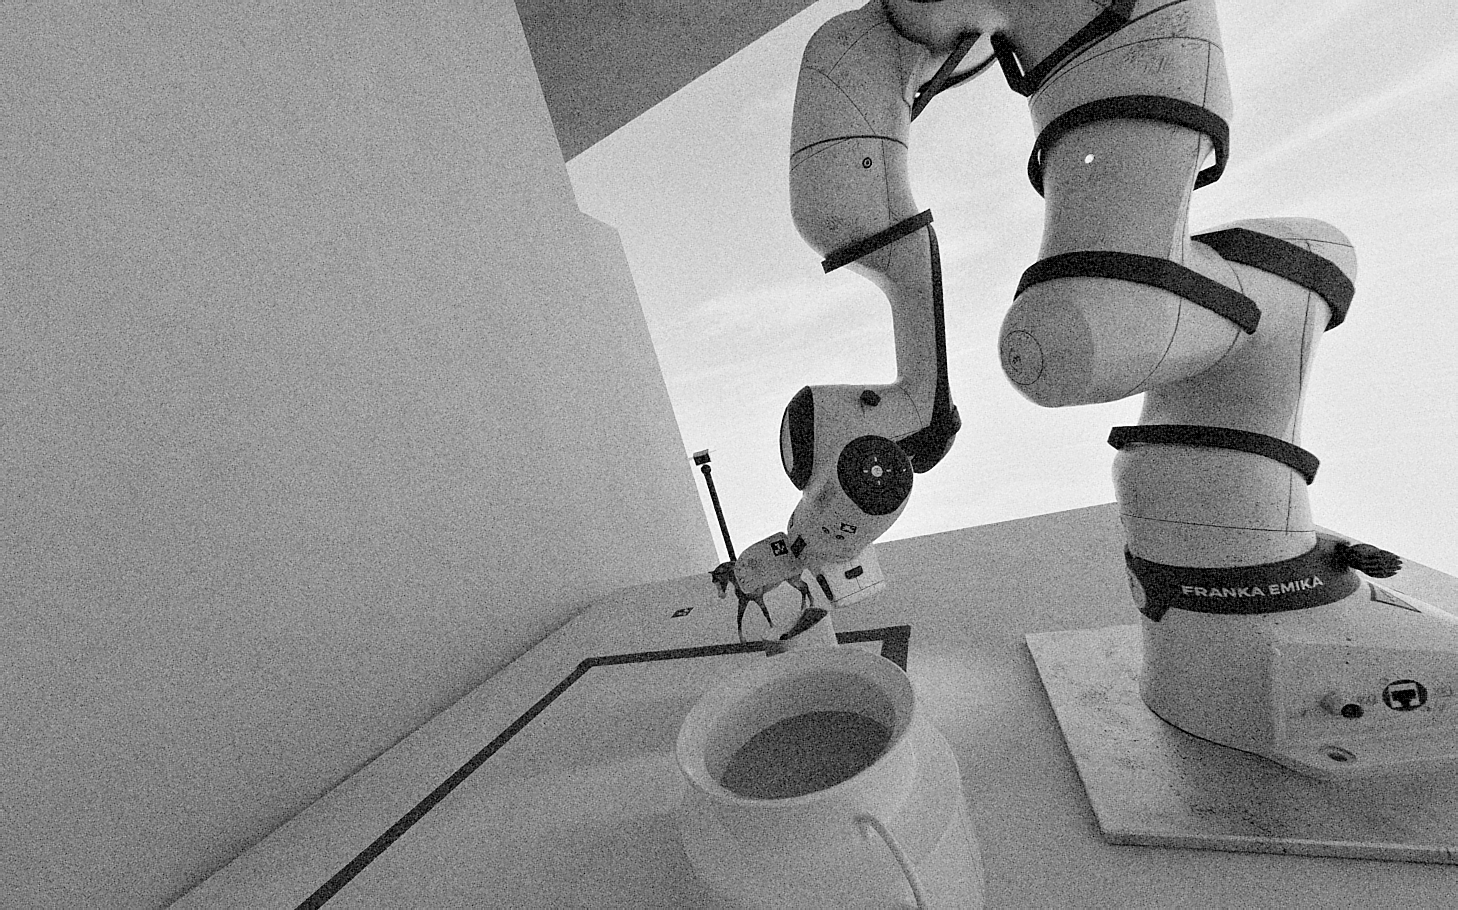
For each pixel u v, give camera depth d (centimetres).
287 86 101.6
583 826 52.2
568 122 280.3
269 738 75.5
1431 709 33.6
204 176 85.2
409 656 96.5
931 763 36.3
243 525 78.7
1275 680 35.0
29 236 66.0
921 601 80.2
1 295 62.8
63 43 73.4
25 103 68.6
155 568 69.1
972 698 53.8
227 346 82.4
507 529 124.7
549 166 180.1
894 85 41.7
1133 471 40.2
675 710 69.7
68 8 74.8
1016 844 36.7
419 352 114.3
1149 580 40.8
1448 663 33.0
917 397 50.4
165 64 84.0
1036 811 38.8
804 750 50.4
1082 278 34.8
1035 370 37.0
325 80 109.5
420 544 103.8
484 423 126.2
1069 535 88.3
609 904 42.0
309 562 85.5
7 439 60.6
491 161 152.4
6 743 55.7
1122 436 42.3
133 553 67.6
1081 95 35.2
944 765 36.0
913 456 51.2
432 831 59.1
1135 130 33.6
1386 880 28.3
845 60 41.1
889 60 41.2
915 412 49.9
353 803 70.9
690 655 86.1
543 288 160.4
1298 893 28.9
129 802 62.3
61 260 68.1
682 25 238.5
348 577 90.3
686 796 41.0
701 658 83.7
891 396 50.6
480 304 134.5
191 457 75.2
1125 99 33.2
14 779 55.6
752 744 49.0
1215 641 37.7
